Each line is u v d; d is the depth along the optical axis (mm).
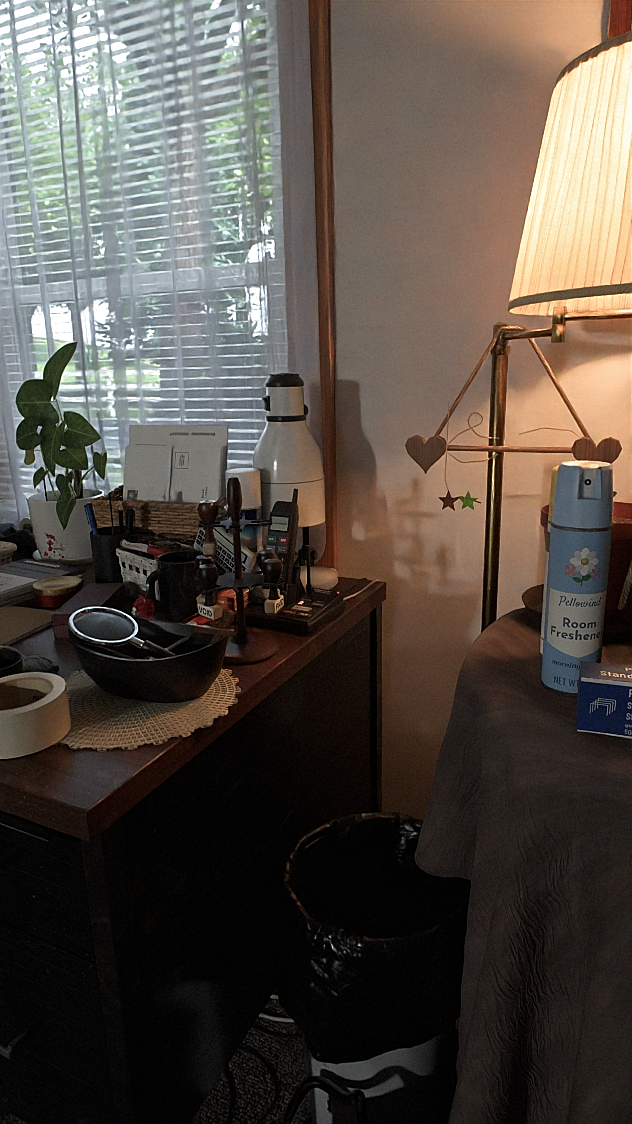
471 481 1235
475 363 1183
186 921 814
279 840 1013
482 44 1064
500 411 999
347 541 1372
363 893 1113
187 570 1084
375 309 1236
